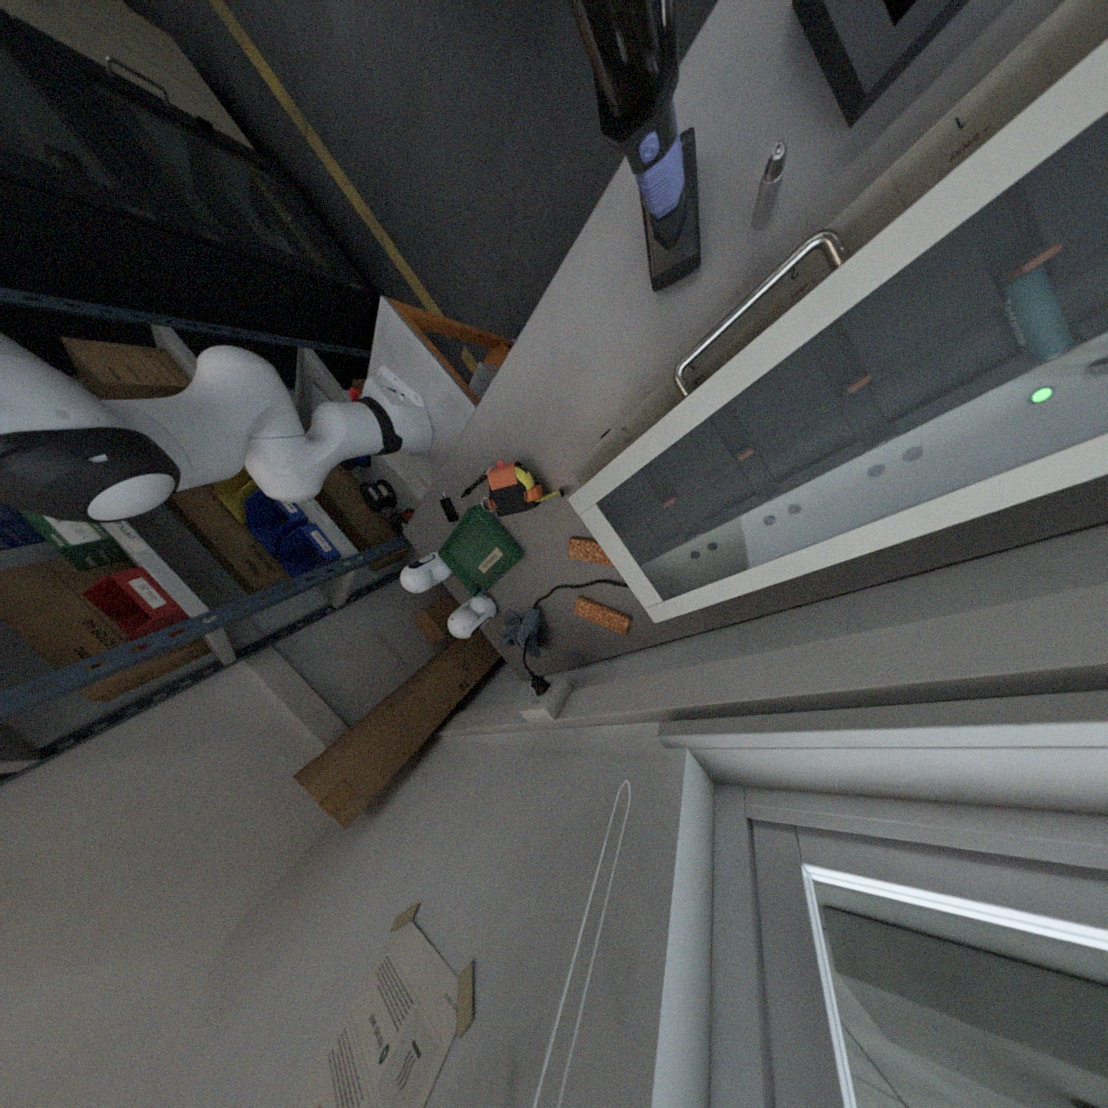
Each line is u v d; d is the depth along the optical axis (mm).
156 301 906
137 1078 484
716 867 291
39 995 572
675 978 215
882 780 251
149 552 595
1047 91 145
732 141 261
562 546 564
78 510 246
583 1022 216
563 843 349
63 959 598
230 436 420
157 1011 628
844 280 199
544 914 296
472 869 404
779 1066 193
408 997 311
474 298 1135
